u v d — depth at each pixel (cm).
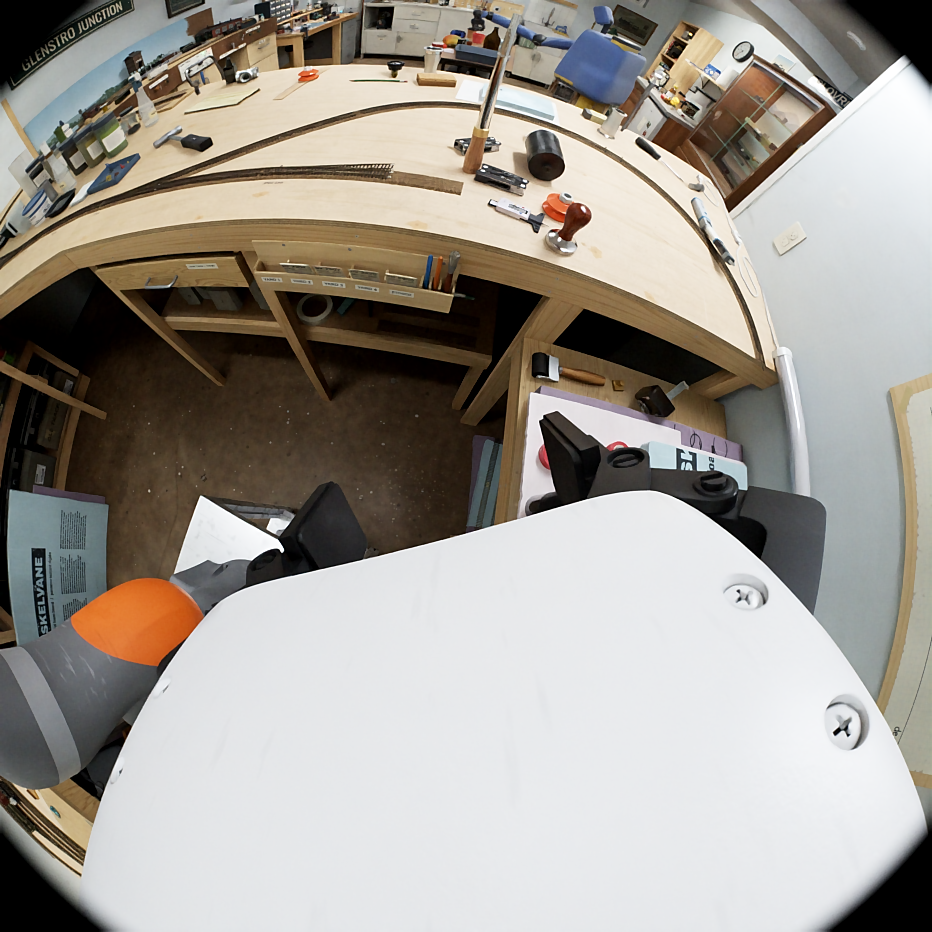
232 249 46.8
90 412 100.6
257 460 130.5
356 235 46.3
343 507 12.1
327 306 89.1
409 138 49.8
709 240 63.0
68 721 8.2
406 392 148.8
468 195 48.6
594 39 80.8
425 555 5.2
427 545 5.6
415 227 45.1
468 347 97.7
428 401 150.1
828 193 33.9
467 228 46.9
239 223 40.7
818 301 48.0
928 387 20.3
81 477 104.4
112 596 22.4
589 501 5.3
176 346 90.7
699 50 97.6
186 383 127.7
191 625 29.9
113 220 33.8
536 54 202.2
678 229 61.2
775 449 64.4
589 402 65.8
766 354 60.1
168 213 37.0
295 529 9.0
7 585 58.3
